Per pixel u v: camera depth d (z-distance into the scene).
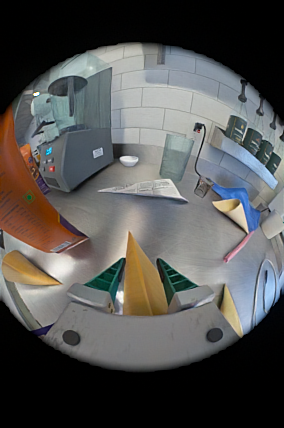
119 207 0.188
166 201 0.209
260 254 0.081
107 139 0.259
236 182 0.266
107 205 0.190
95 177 0.276
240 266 0.085
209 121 0.168
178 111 0.188
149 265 0.085
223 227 0.159
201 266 0.106
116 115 0.255
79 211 0.172
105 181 0.258
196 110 0.157
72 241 0.097
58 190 0.225
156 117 0.234
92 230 0.145
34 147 0.466
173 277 0.054
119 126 0.297
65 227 0.077
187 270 0.104
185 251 0.127
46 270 0.075
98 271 0.100
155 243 0.138
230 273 0.083
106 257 0.116
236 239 0.132
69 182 0.185
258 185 0.199
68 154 0.149
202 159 0.285
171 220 0.171
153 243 0.138
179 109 0.180
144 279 0.066
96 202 0.194
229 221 0.172
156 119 0.241
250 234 0.123
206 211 0.194
